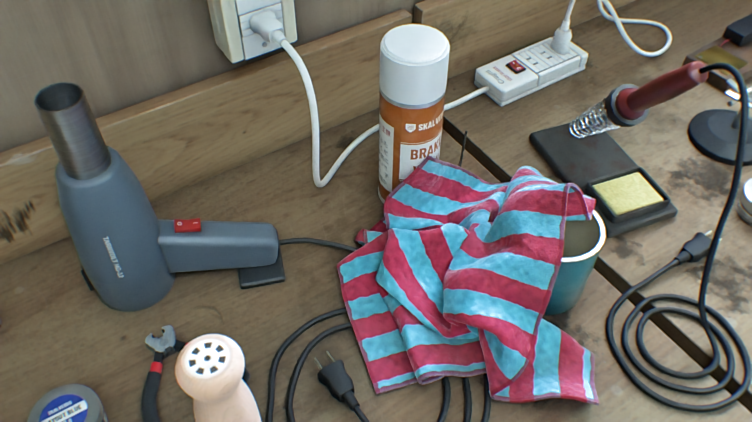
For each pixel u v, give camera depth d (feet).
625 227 2.414
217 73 2.409
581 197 2.035
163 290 2.220
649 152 2.720
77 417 1.857
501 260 2.020
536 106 2.907
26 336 2.150
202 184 2.593
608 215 2.423
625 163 2.622
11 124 2.106
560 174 2.598
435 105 2.165
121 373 2.066
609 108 2.331
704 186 2.594
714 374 2.128
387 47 2.064
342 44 2.554
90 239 1.950
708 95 2.960
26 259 2.352
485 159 2.730
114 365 2.083
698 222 2.476
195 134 2.438
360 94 2.778
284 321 2.190
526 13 3.040
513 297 2.007
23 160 2.129
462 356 2.078
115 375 2.061
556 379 2.031
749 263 2.353
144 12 2.115
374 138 2.769
